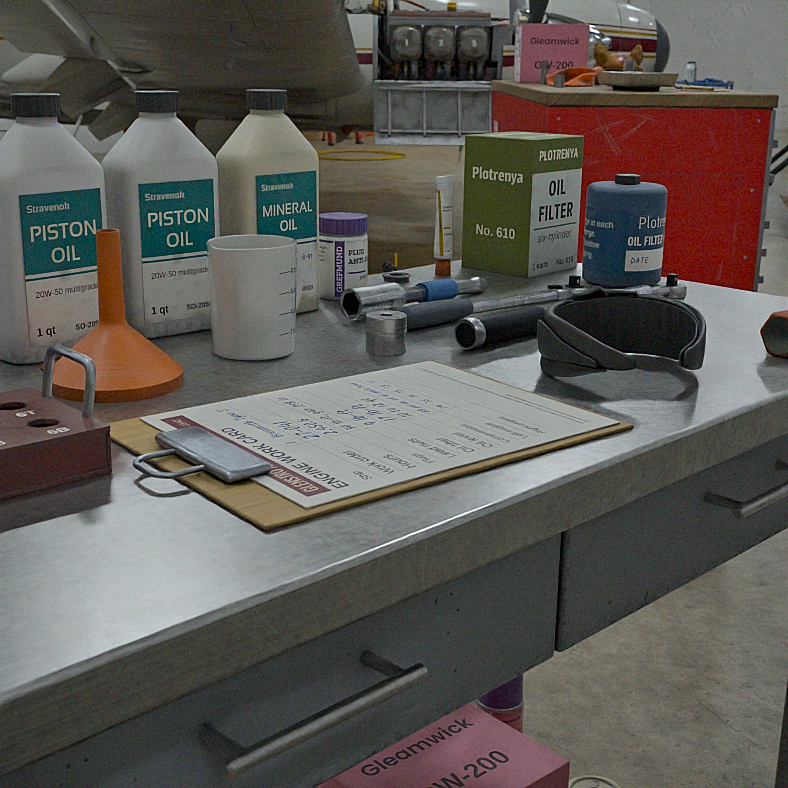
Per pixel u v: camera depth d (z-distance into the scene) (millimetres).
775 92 18646
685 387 968
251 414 866
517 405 896
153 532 667
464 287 1300
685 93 2816
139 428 837
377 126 5940
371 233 7775
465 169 1451
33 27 3823
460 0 7493
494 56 6029
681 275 2943
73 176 1003
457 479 755
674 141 2848
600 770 2010
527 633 840
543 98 2845
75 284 1025
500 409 885
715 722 2158
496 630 812
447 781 1376
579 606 881
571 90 2924
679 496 952
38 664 524
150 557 635
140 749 610
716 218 2905
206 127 6526
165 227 1083
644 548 931
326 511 695
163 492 727
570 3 7656
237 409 877
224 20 3402
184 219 1095
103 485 737
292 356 1050
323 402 897
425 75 6153
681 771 2010
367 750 741
